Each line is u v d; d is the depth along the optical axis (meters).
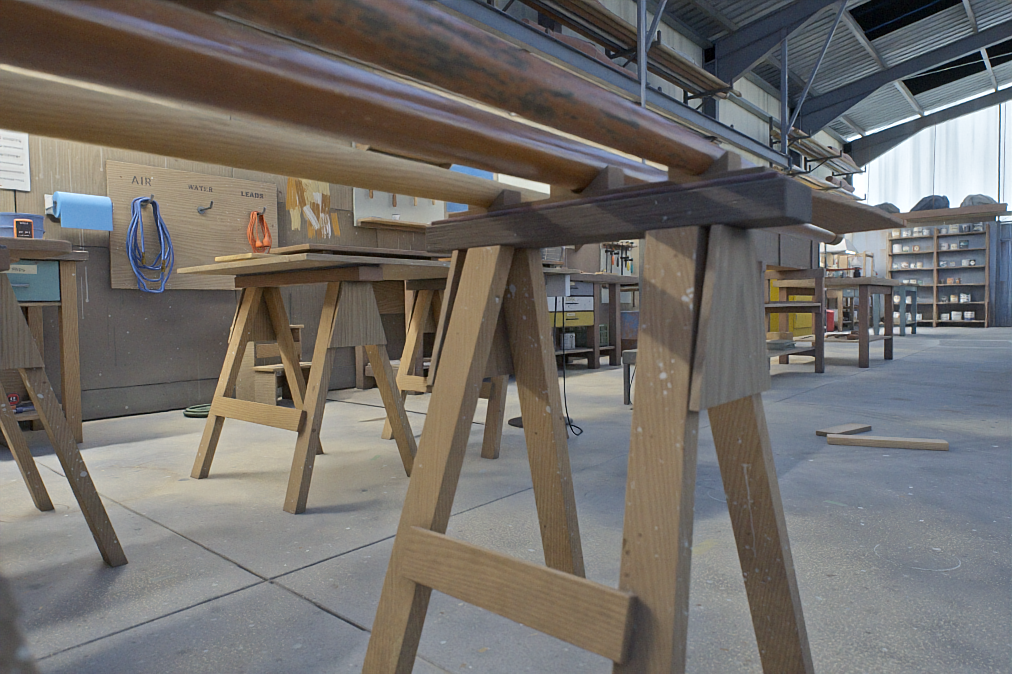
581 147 0.834
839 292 12.922
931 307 14.711
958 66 12.524
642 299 0.759
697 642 1.115
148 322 3.729
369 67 4.880
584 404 3.850
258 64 0.496
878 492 1.977
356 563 1.486
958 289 14.368
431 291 2.998
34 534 1.715
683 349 0.710
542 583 0.726
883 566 1.423
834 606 1.239
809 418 3.267
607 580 1.372
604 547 1.561
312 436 1.905
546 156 0.774
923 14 10.181
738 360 0.759
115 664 1.073
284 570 1.452
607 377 5.294
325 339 1.976
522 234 0.909
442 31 0.421
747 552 0.913
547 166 0.784
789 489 2.024
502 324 1.065
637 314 7.171
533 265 0.996
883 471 2.222
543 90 0.507
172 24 0.449
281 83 0.512
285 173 0.728
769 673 0.960
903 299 10.864
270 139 0.697
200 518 1.828
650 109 7.534
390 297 5.025
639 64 6.054
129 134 0.595
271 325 2.487
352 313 2.012
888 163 15.399
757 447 0.849
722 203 0.721
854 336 5.914
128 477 2.298
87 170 3.489
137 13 0.432
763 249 4.631
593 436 2.897
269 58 0.503
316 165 0.742
